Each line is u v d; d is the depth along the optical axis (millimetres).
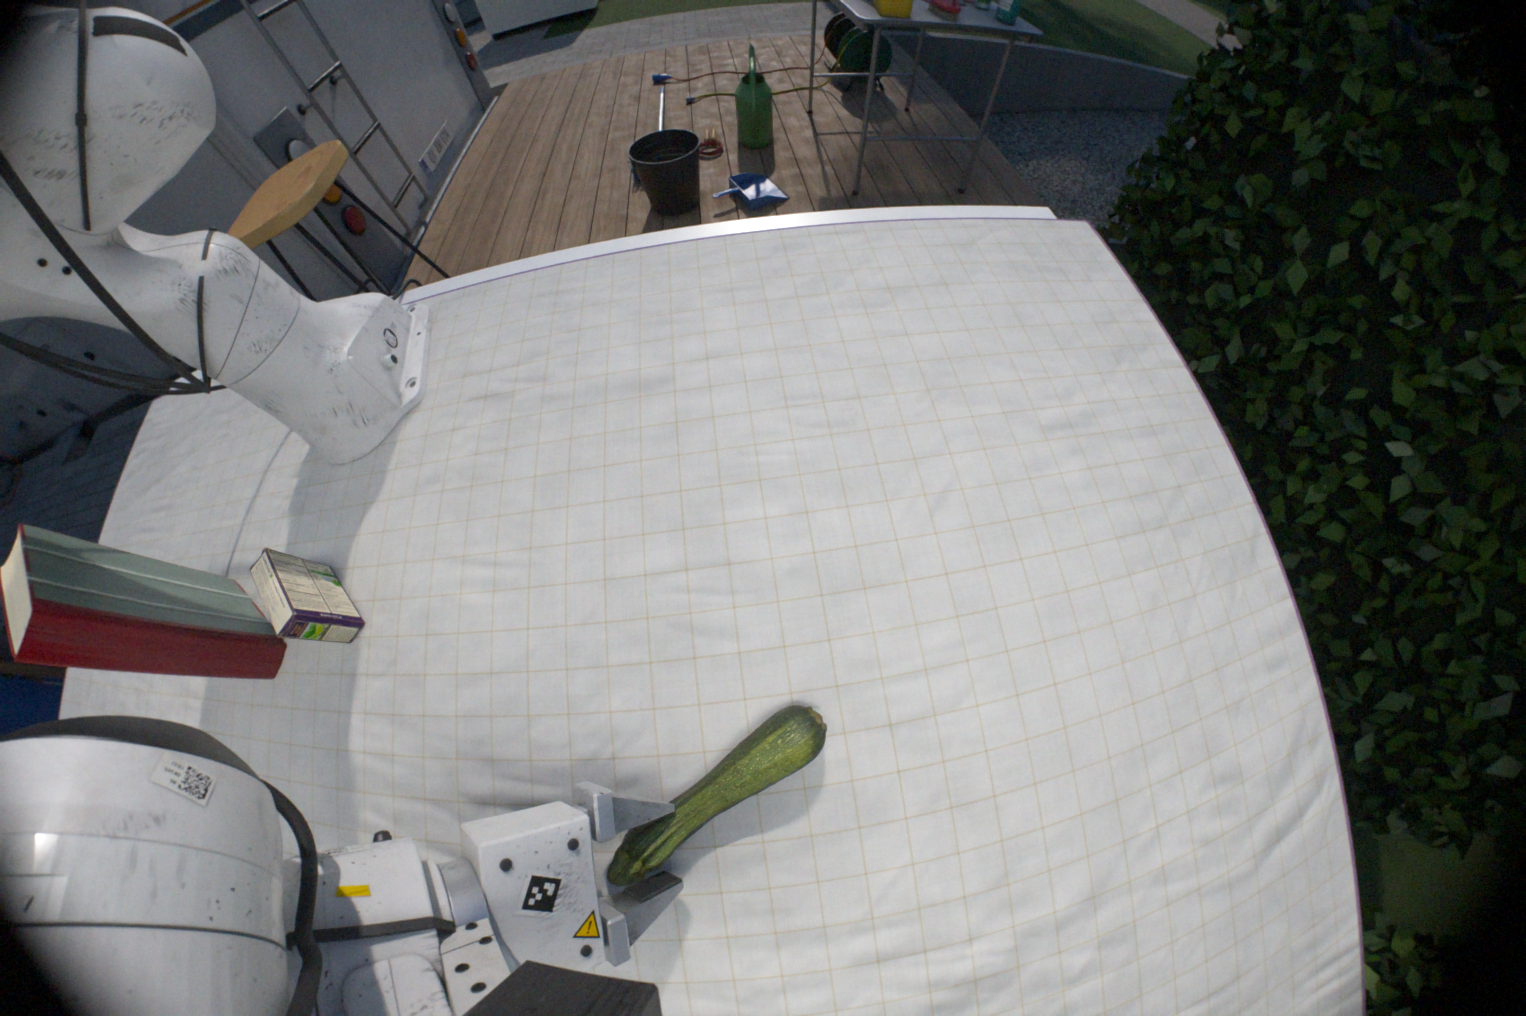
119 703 276
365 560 340
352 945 91
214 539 356
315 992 57
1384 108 372
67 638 134
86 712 267
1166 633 282
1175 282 1096
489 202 1834
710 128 1964
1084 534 319
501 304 453
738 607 314
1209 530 311
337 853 120
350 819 252
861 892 233
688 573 326
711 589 320
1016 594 305
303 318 289
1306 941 160
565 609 318
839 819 254
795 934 224
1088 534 319
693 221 1637
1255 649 267
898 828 249
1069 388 374
